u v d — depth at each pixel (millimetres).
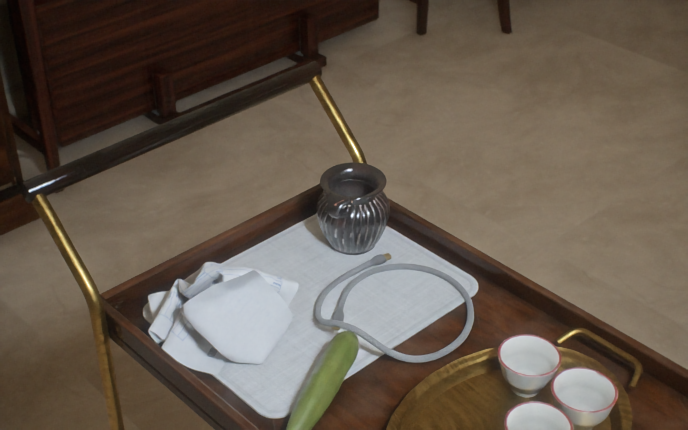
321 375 1157
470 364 1200
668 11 3681
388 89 3231
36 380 2213
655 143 2971
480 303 1312
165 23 2949
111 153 1294
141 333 1226
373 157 2916
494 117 3091
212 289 1195
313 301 1312
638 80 3272
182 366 1182
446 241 1379
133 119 3089
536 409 1105
